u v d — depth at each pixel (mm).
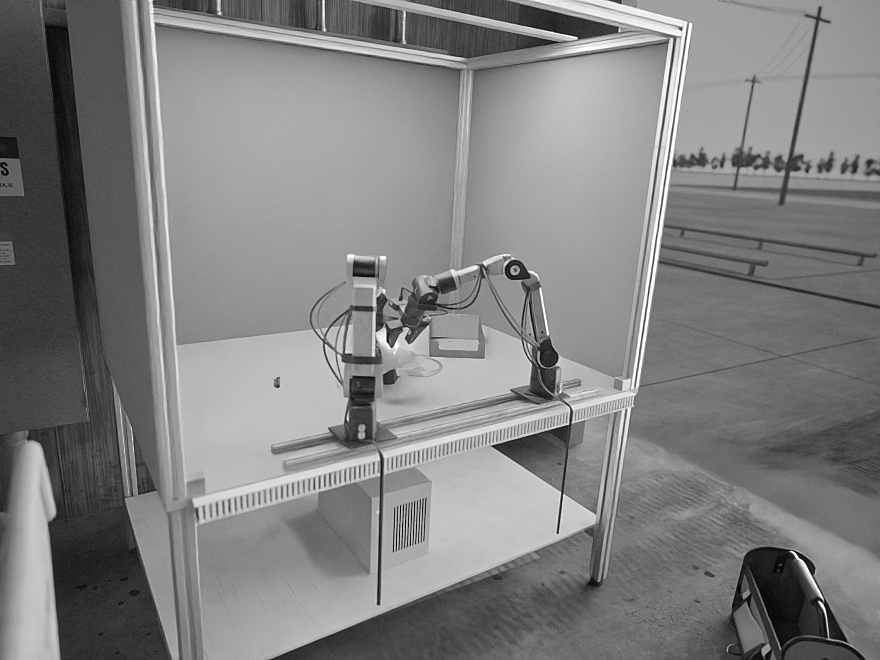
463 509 2207
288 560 1884
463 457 2592
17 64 1866
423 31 2665
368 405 1464
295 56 2164
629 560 2355
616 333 2057
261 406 1706
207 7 2223
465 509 2208
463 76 2540
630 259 1975
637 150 1907
